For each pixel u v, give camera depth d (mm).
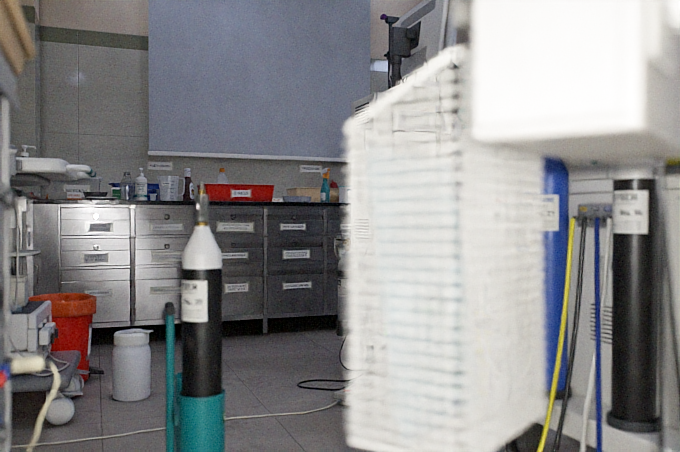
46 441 2123
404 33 3050
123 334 2587
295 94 4789
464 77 617
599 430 1483
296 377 2979
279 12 4737
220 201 3881
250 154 4673
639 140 565
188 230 3836
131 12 4429
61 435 2182
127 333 2599
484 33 553
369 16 4995
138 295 3739
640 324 1521
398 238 647
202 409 1582
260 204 3970
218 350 1617
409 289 638
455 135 2761
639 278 1520
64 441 2104
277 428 2258
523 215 736
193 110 4523
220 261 1625
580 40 505
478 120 557
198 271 1584
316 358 3382
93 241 3647
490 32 550
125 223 3707
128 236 3715
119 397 2583
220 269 1625
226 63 4602
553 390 1734
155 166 4493
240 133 4645
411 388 639
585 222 1721
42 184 2521
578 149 640
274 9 4723
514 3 537
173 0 4464
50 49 4245
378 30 5096
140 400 2600
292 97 4781
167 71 4456
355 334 680
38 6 4174
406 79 3137
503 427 681
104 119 4370
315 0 4835
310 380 2903
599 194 1757
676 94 594
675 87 590
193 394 1590
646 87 495
